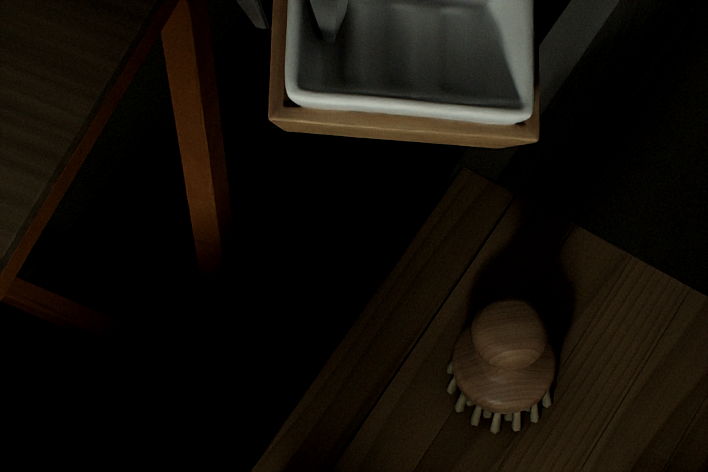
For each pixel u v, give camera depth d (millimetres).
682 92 1539
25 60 1231
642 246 1470
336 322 2150
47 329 2142
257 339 2139
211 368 1976
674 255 1466
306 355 2130
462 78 843
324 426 1114
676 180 1499
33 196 1182
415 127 816
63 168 1206
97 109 1225
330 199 2228
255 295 2166
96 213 2215
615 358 1137
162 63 2318
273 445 1108
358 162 2252
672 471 1102
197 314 2153
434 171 2248
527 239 1175
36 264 2185
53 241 2197
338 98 801
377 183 2239
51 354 2127
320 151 2259
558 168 1418
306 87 803
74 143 1208
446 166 2251
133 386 2109
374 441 1109
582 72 1322
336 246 2198
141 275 2176
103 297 2162
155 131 2270
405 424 1115
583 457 1106
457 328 1145
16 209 1177
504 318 1052
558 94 1286
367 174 2245
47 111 1212
